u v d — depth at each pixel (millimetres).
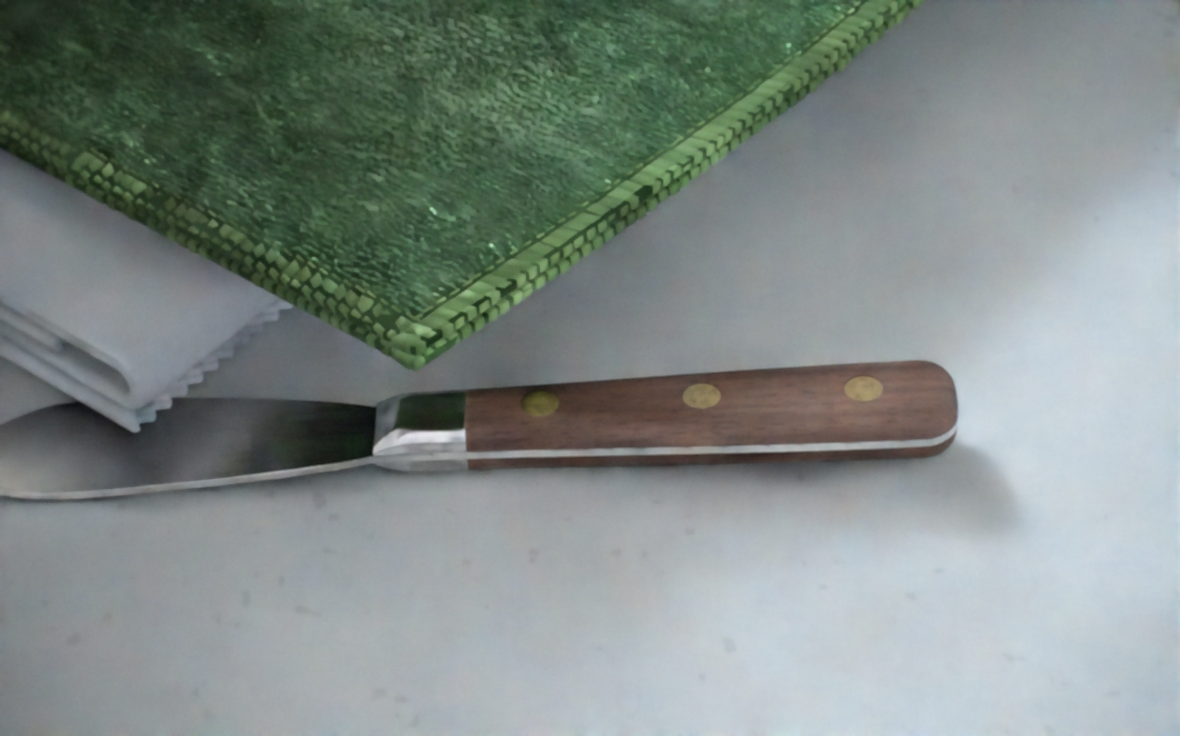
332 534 413
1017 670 395
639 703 390
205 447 421
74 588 404
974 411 433
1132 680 394
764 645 398
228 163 430
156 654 396
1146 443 428
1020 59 499
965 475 423
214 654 396
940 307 451
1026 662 396
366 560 410
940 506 418
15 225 435
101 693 390
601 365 441
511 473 423
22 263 428
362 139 433
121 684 391
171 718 387
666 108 435
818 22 452
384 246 409
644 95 438
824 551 412
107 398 425
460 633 399
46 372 429
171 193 424
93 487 415
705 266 458
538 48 450
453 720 388
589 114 435
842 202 470
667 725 387
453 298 398
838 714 389
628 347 444
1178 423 431
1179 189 473
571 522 416
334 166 428
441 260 406
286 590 405
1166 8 511
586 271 457
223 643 397
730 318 449
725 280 456
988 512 417
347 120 437
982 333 446
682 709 390
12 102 446
